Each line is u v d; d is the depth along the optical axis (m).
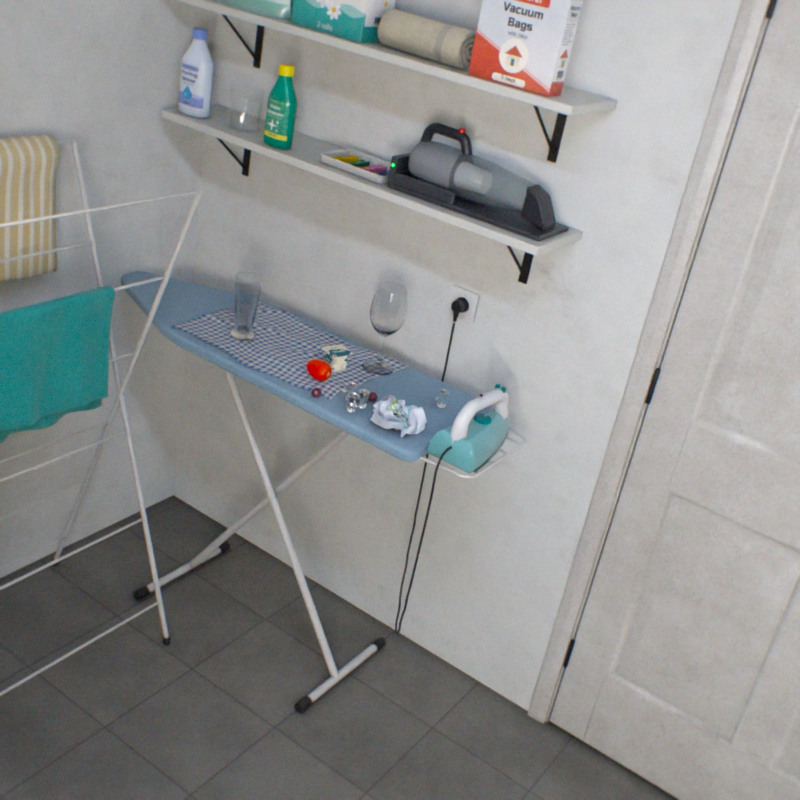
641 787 2.669
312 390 2.390
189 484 3.434
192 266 3.131
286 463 3.137
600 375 2.436
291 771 2.519
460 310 2.567
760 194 2.112
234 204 2.966
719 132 2.111
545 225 2.255
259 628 2.967
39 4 2.357
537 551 2.683
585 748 2.761
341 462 3.002
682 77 2.136
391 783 2.539
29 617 2.845
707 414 2.321
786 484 2.249
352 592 3.125
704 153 2.139
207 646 2.863
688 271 2.243
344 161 2.526
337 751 2.602
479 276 2.555
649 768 2.670
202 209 3.046
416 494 2.870
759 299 2.176
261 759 2.536
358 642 2.986
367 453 2.934
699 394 2.308
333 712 2.720
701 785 2.592
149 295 2.765
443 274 2.615
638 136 2.224
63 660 2.721
